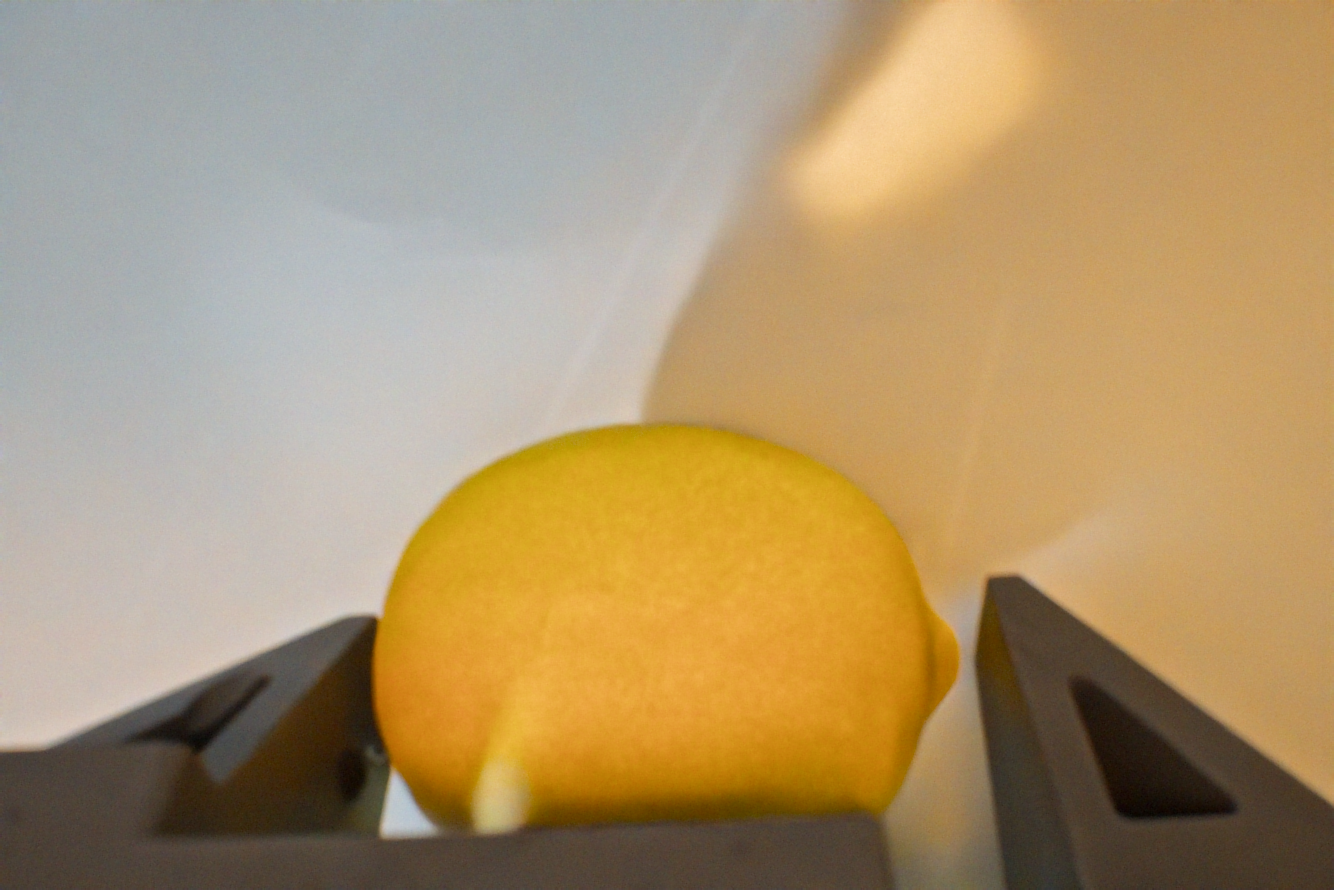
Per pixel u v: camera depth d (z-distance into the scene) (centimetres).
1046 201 14.5
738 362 15.5
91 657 18.0
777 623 10.6
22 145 16.8
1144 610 15.2
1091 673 11.2
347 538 16.9
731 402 15.6
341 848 7.6
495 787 10.6
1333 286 14.1
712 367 15.6
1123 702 10.8
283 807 10.1
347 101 15.8
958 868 16.1
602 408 15.9
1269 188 14.1
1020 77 14.4
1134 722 10.8
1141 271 14.5
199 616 17.5
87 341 17.1
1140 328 14.6
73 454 17.4
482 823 10.9
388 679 11.4
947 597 15.6
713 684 10.3
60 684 18.1
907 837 16.2
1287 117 13.9
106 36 16.3
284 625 17.3
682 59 15.0
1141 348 14.6
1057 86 14.3
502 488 11.6
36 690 18.2
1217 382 14.6
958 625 15.6
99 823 7.9
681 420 15.8
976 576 15.4
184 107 16.2
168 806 8.1
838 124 14.8
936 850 16.2
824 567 11.1
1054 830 10.2
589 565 10.6
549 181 15.5
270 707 10.4
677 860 7.3
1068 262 14.6
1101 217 14.5
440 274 16.0
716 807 10.5
